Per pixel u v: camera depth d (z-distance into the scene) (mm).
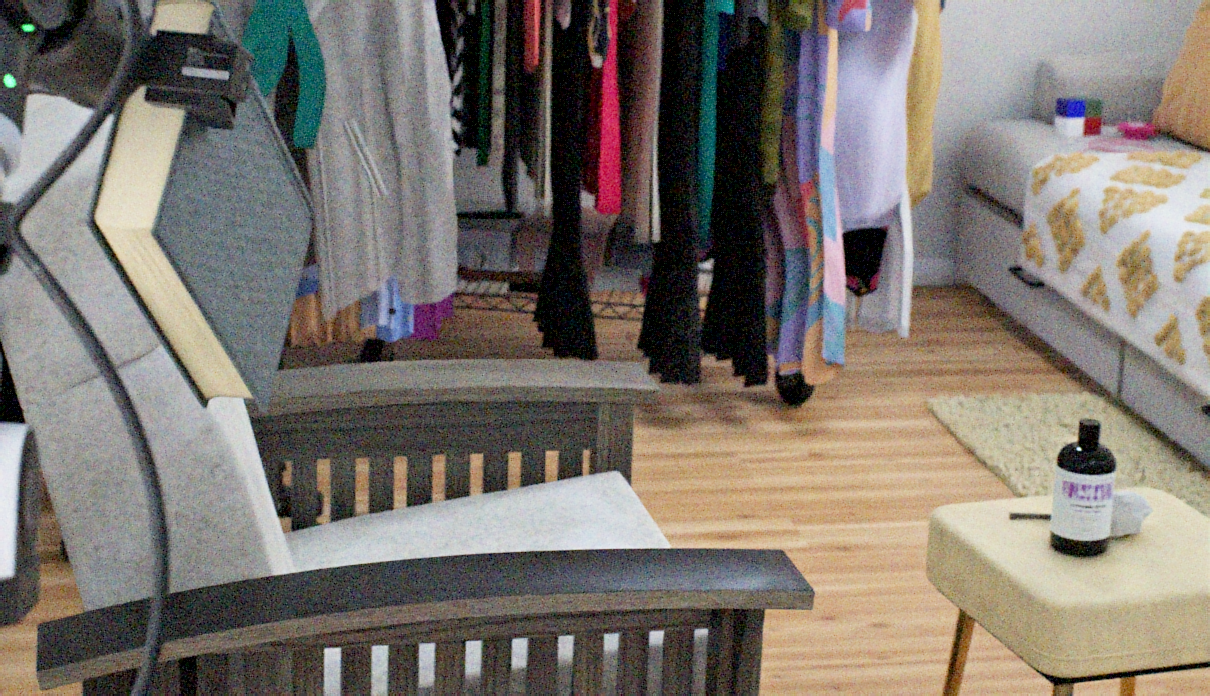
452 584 2558
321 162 3924
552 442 3284
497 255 5248
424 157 3995
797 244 4891
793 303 4897
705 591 2576
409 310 4257
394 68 3930
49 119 2750
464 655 2659
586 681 2699
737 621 2658
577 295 4851
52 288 1022
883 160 4939
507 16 4892
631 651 2700
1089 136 5717
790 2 4638
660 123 4925
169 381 2547
